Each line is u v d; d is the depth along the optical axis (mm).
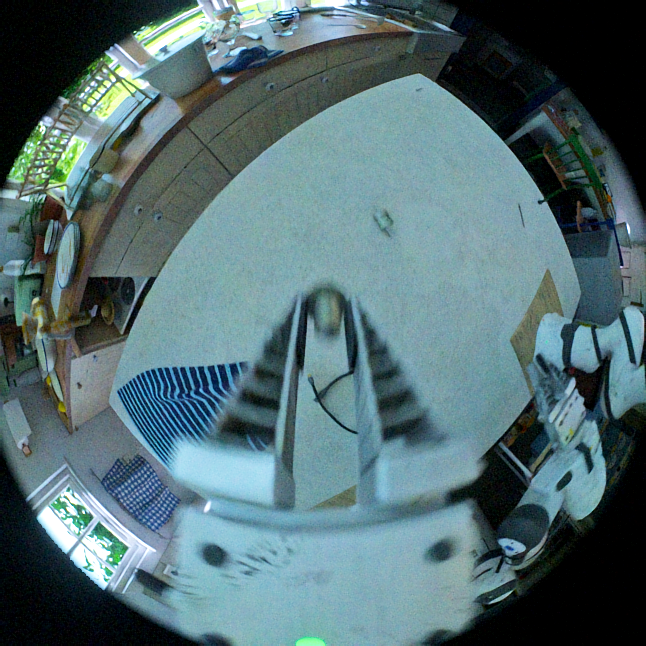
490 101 768
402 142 347
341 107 334
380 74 457
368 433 54
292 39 194
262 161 364
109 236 356
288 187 373
